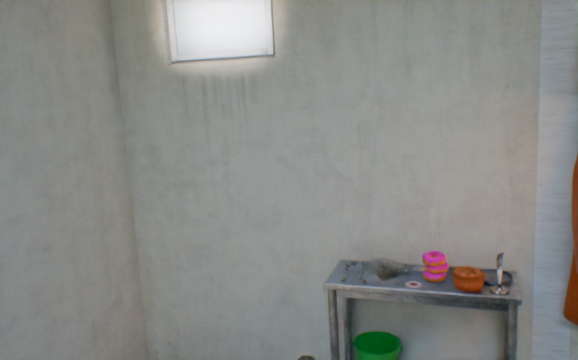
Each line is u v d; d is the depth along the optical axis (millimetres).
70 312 2557
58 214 2479
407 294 2244
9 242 2223
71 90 2550
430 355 2597
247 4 2603
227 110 2704
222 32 2672
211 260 2901
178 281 2997
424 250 2510
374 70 2430
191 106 2766
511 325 2141
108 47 2799
